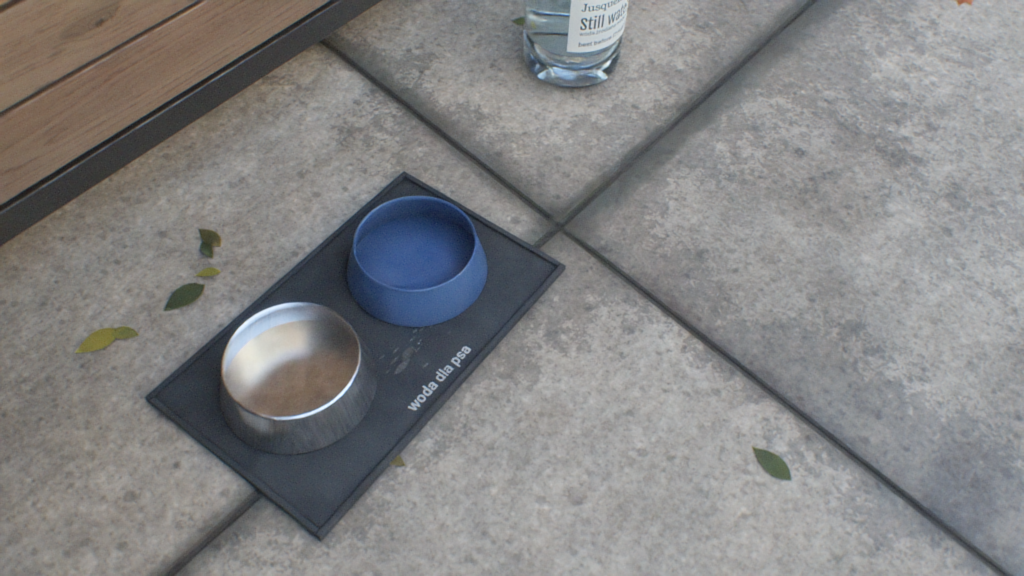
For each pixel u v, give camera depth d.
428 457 1.012
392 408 1.043
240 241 1.195
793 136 1.350
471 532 0.960
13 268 1.157
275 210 1.230
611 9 1.292
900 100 1.407
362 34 1.468
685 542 0.960
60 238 1.190
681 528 0.970
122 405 1.041
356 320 1.117
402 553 0.944
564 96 1.390
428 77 1.408
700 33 1.495
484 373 1.081
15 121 0.912
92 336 1.095
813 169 1.308
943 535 0.973
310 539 0.951
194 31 1.032
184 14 1.009
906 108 1.396
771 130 1.356
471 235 1.199
